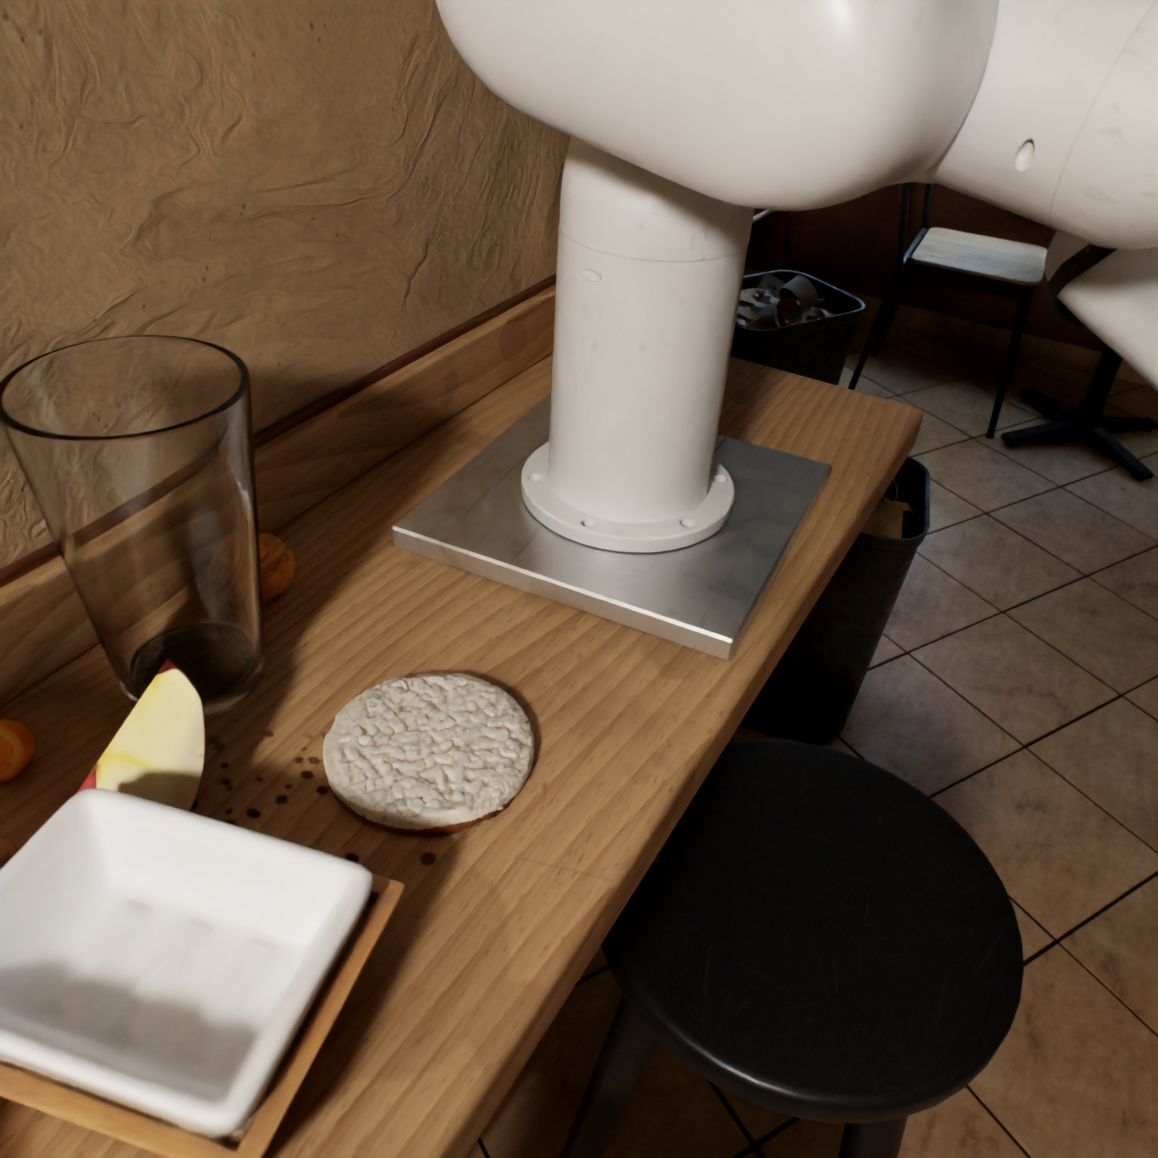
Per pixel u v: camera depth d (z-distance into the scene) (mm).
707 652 484
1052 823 1702
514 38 349
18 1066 275
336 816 394
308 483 561
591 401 499
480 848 385
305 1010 281
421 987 337
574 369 498
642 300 459
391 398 602
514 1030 328
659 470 516
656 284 454
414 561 536
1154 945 1516
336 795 397
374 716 425
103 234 413
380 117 533
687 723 447
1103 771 1809
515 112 640
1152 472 2692
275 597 504
